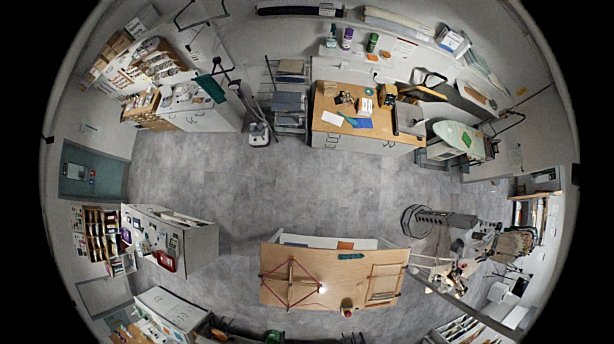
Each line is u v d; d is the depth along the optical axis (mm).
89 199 1080
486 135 1558
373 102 1679
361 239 2061
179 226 1476
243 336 1914
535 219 1275
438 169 2235
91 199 1138
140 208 1571
